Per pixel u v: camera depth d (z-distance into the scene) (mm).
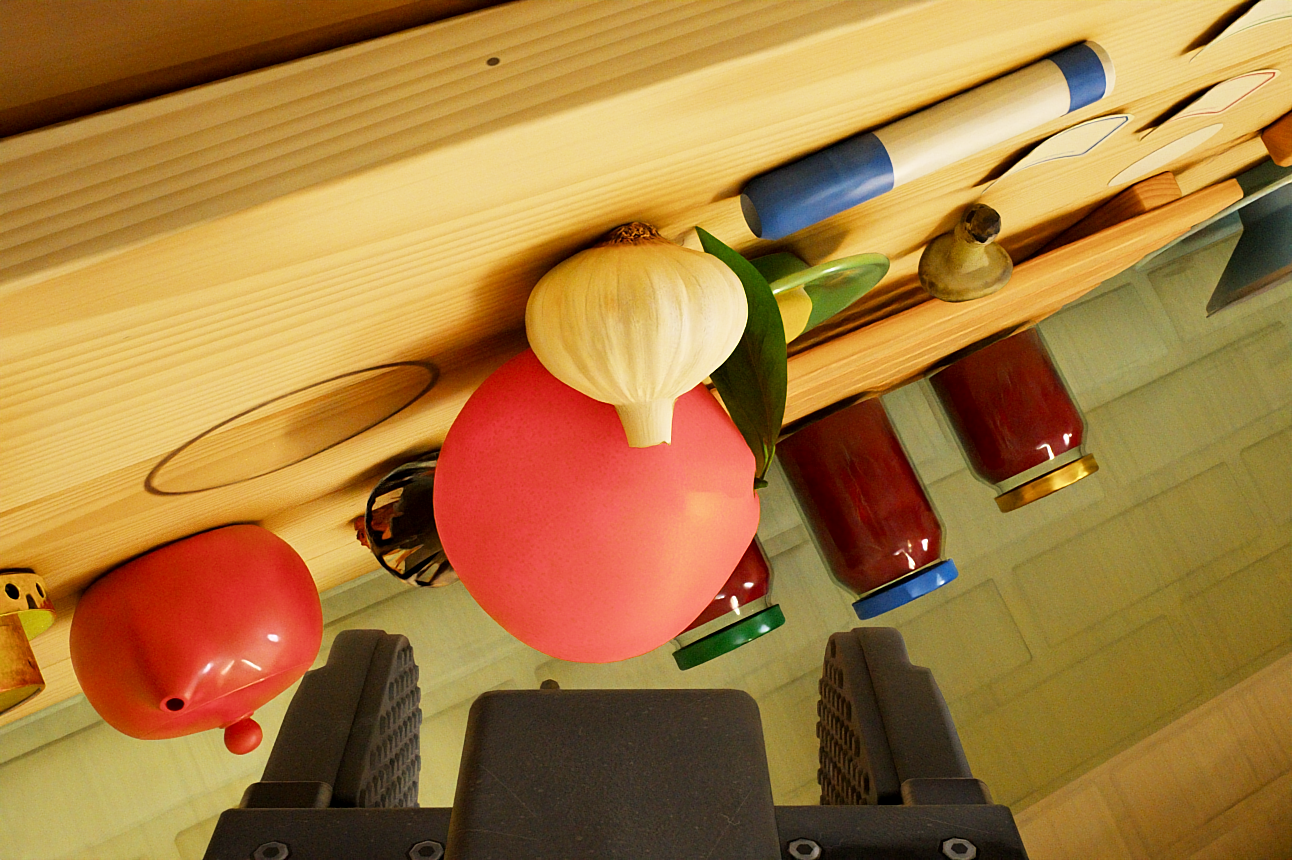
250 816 171
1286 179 864
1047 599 1004
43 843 781
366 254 313
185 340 314
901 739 195
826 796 235
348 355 384
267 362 357
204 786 813
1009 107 401
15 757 790
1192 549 1050
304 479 514
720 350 375
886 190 400
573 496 395
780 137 370
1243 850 995
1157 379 1084
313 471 508
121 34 296
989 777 954
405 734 224
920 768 190
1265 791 1016
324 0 312
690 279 364
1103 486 1045
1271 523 1079
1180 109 592
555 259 385
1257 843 1000
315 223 282
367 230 299
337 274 317
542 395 406
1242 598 1051
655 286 359
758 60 307
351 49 278
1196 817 991
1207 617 1038
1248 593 1054
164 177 261
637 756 146
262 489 498
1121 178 698
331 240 295
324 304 333
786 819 170
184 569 502
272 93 271
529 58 289
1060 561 1015
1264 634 1048
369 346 385
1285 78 635
